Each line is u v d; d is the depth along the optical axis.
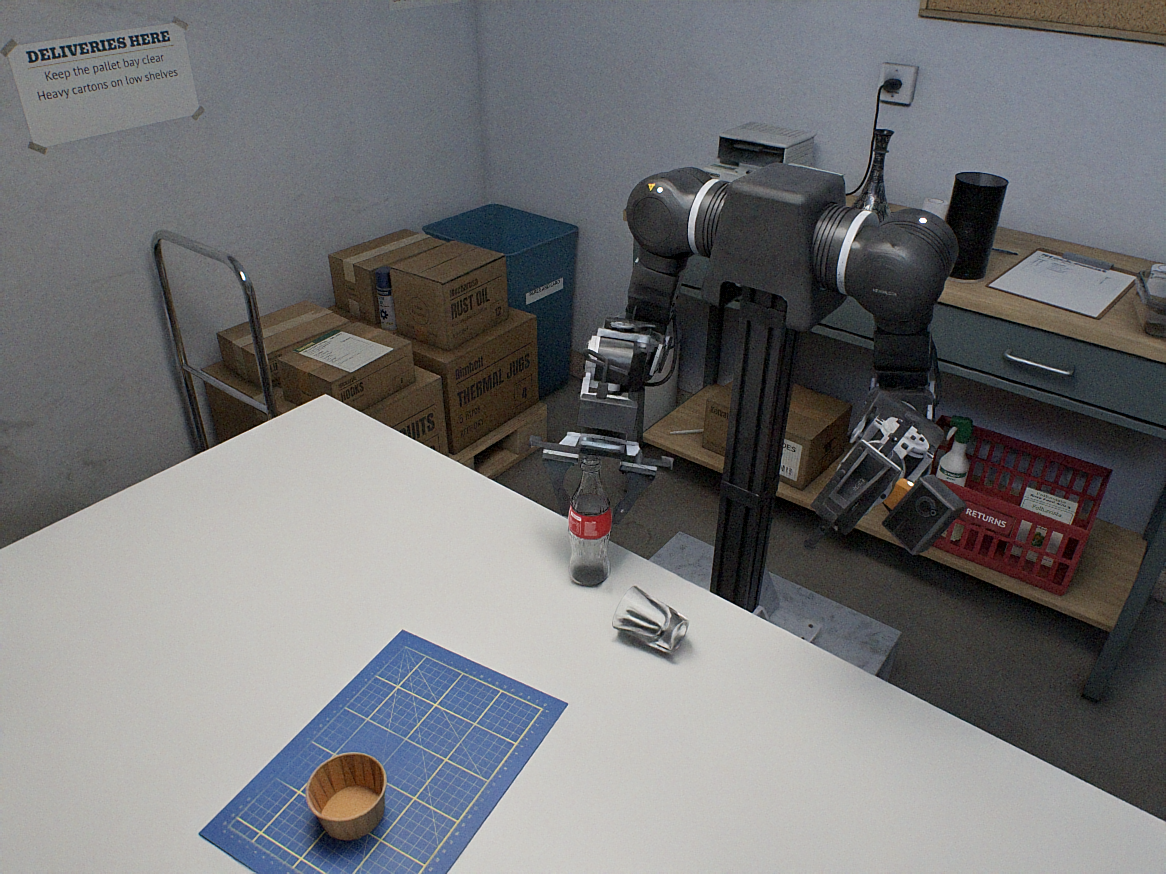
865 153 2.176
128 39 1.951
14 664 0.937
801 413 2.282
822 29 2.108
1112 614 1.864
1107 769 1.739
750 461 1.188
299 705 0.897
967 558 2.017
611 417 0.964
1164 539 1.646
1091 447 2.129
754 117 2.322
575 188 2.813
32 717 0.876
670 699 0.908
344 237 2.653
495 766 0.833
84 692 0.906
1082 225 1.931
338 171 2.552
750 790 0.814
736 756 0.847
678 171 1.106
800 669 0.942
